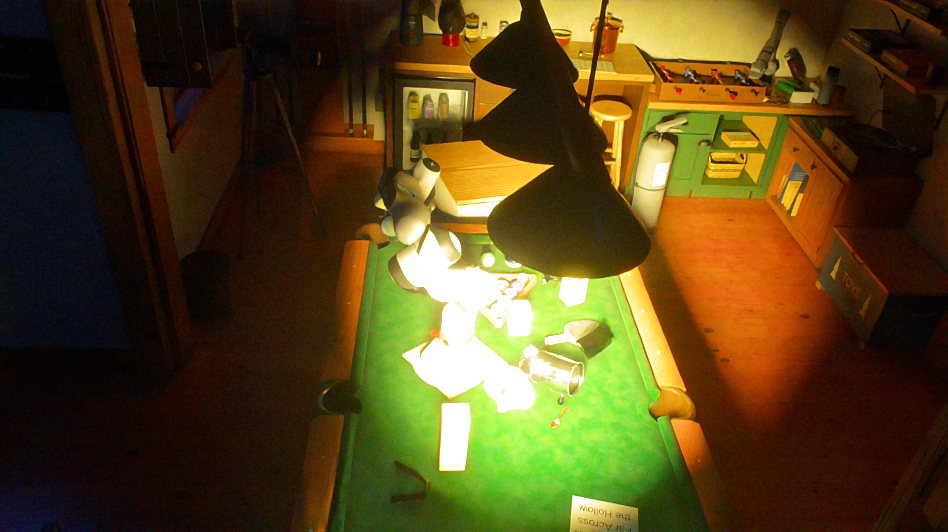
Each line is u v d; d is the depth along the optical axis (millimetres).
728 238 4944
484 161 3884
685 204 5286
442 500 2142
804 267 4720
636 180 4766
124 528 2866
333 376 2454
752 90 4868
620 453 2337
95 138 2821
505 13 5060
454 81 4689
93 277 3280
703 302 4331
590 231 1396
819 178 4551
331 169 5322
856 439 3530
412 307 2858
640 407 2509
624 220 1441
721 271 4613
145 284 3202
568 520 2120
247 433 3281
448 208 3677
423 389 2499
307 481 2111
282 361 3665
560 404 2478
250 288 4123
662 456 2341
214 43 3457
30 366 3518
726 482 3257
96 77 2694
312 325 3902
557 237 1394
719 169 5293
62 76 2689
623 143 5336
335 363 2505
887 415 3680
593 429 2410
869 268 4002
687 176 5187
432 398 2468
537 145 1766
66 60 2655
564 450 2328
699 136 5013
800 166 4806
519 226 1433
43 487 2993
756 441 3468
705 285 4475
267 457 3182
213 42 3454
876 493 3276
